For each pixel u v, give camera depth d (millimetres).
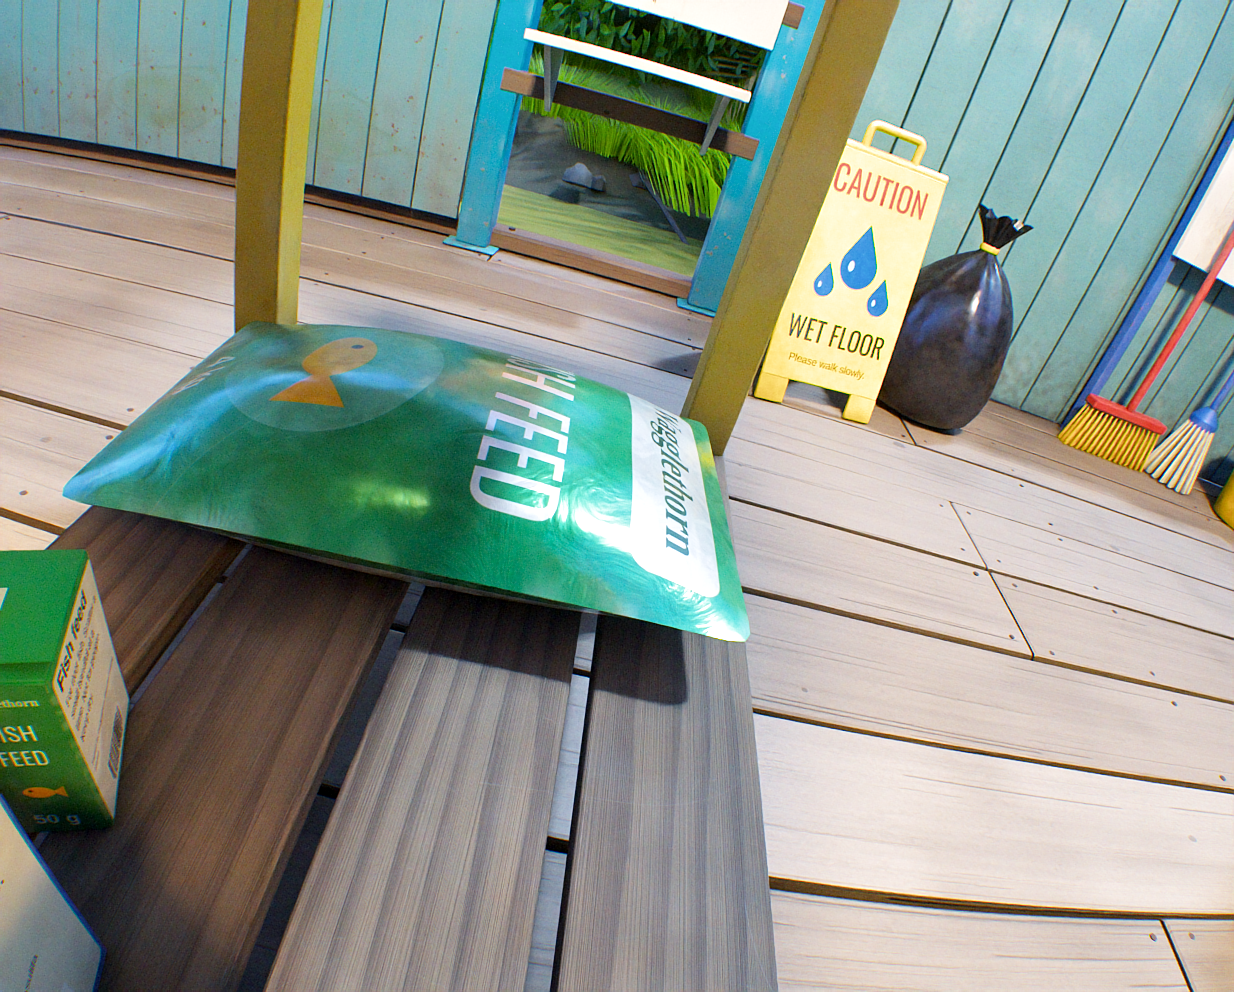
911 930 525
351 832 270
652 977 254
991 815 647
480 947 248
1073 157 1462
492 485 353
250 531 325
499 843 286
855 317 1307
